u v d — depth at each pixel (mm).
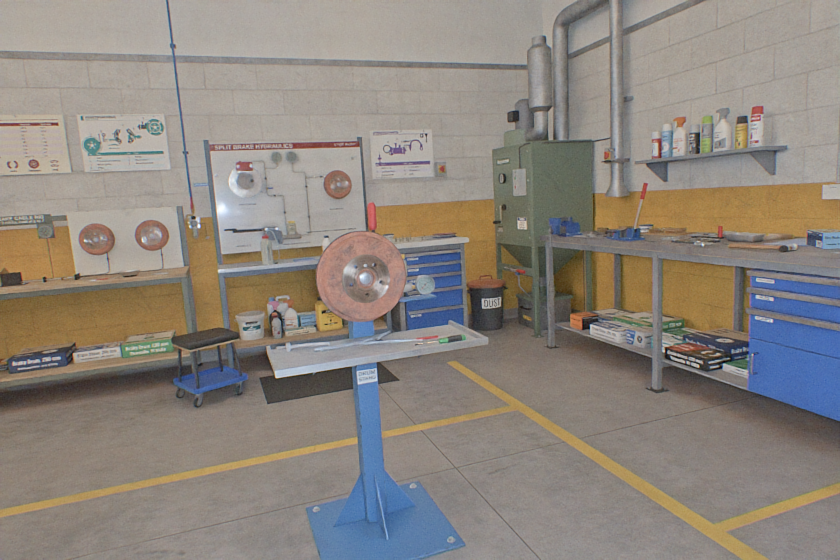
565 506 2194
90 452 2971
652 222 4222
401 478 2493
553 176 4638
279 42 4508
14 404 3834
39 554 2088
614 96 4249
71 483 2635
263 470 2649
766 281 2598
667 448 2624
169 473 2676
